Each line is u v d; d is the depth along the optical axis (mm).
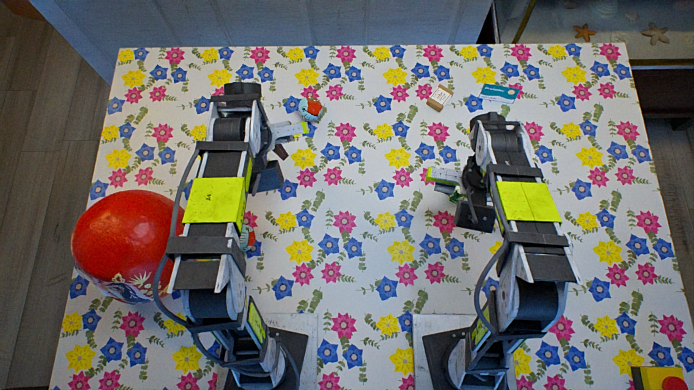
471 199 808
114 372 926
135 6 1483
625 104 1099
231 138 663
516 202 589
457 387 801
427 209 1024
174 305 968
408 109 1111
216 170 621
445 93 1100
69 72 2144
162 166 1077
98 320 961
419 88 1130
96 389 916
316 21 1548
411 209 1025
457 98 1117
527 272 505
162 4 1472
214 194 589
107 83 2117
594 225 1001
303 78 1149
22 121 2061
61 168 1977
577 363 908
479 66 1147
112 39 1644
